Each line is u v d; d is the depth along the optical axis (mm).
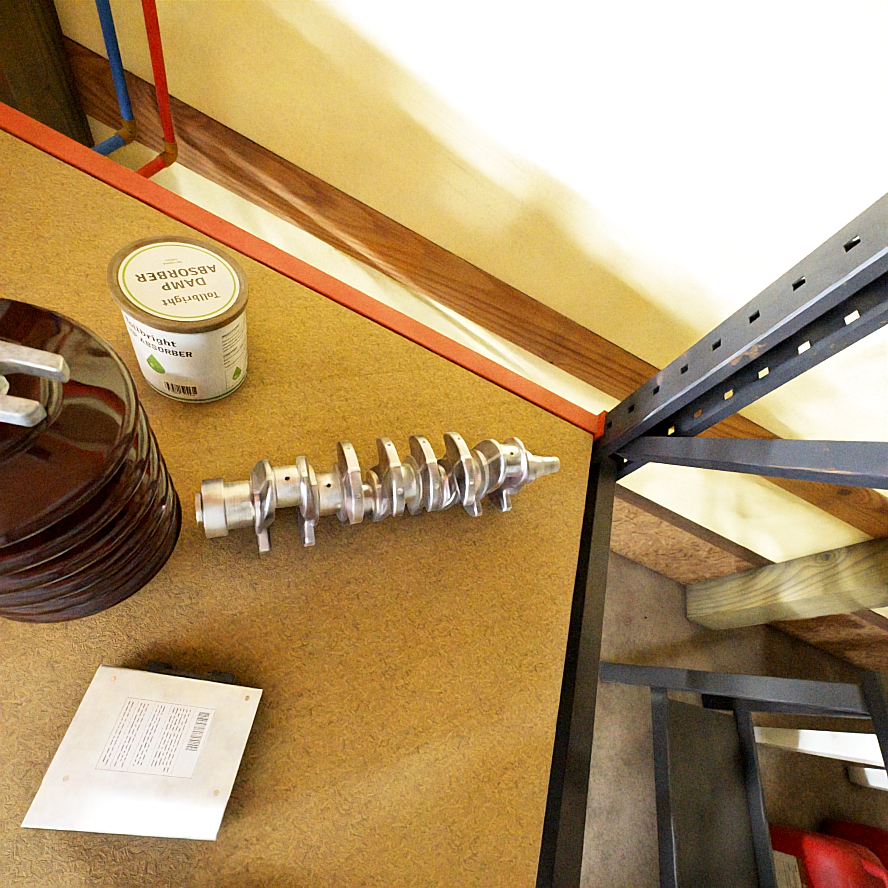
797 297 458
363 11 688
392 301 1126
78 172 591
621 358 1065
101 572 296
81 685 368
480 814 431
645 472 1385
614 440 680
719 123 676
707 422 598
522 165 798
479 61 698
